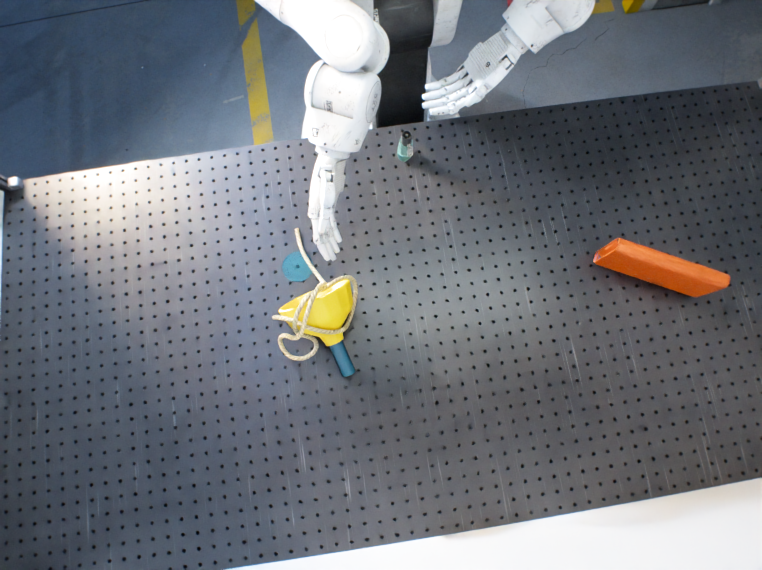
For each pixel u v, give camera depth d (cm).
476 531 77.3
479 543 71.4
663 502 76.1
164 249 89.3
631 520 70.4
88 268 88.1
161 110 183.6
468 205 91.4
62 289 87.3
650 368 83.9
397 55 88.5
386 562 69.5
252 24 192.0
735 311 86.1
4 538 77.9
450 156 92.8
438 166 92.4
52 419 82.2
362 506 80.2
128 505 79.1
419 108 102.5
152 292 87.1
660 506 74.4
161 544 77.8
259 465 80.5
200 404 82.7
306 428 81.8
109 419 82.2
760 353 84.4
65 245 89.1
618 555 58.7
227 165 92.6
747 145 93.4
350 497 79.4
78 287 87.3
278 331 85.5
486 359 84.3
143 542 77.9
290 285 87.3
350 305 78.8
